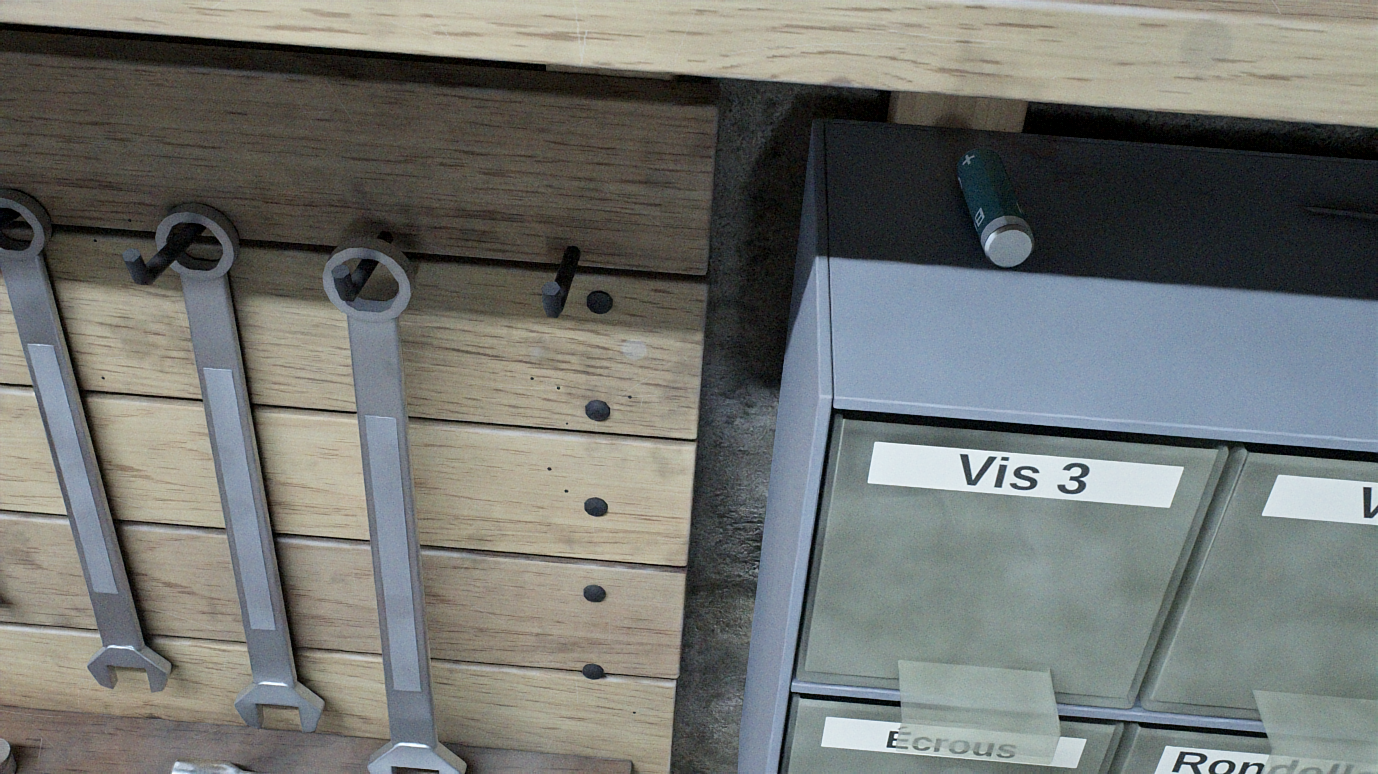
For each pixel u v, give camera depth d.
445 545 0.579
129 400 0.544
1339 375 0.365
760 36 0.277
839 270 0.394
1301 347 0.375
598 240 0.484
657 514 0.561
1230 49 0.273
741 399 0.597
